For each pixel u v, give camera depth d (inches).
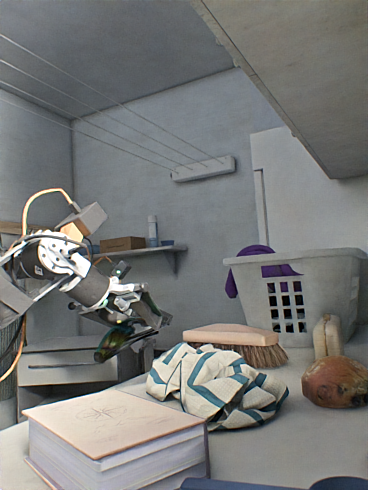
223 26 22.24
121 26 78.78
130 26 78.97
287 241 63.15
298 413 21.52
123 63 91.78
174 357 29.95
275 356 32.79
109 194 112.31
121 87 102.67
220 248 95.79
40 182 107.51
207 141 99.06
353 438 17.80
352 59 26.56
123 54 88.25
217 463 16.19
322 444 17.37
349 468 15.08
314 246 61.21
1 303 20.04
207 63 94.12
